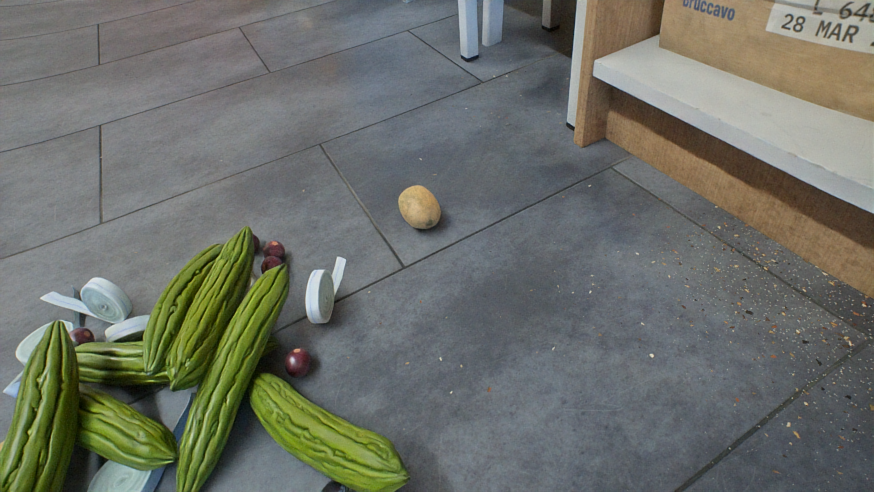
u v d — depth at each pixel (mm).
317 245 577
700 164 561
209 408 383
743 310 455
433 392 423
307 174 689
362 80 896
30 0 1466
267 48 1051
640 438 379
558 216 574
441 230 576
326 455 338
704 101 508
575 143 679
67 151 800
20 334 520
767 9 484
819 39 458
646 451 372
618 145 665
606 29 590
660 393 404
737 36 518
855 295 457
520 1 1114
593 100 637
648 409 395
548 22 963
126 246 609
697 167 566
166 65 1032
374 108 814
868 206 396
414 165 681
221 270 471
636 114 619
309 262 557
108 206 676
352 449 329
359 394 429
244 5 1286
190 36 1150
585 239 542
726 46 532
